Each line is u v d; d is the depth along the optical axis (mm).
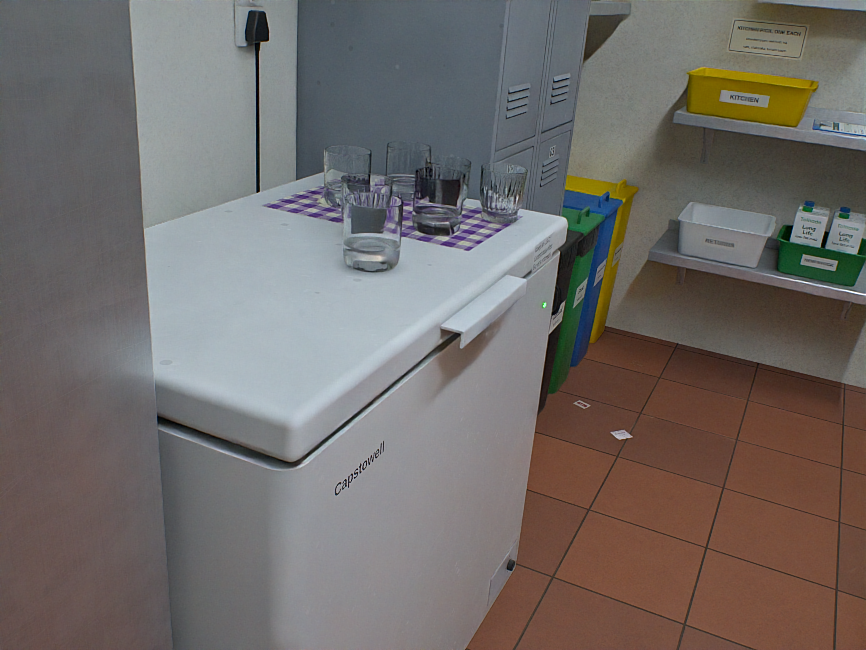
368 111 1683
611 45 2943
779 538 2097
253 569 891
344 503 948
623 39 2919
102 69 652
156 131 1406
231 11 1504
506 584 1861
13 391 647
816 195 2818
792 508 2225
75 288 680
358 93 1679
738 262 2707
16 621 706
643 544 2032
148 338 774
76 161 650
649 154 3012
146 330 768
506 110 1620
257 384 853
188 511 906
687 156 2957
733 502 2230
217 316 1003
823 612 1855
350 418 932
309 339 963
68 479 723
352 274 1174
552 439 2462
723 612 1830
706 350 3159
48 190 633
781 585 1929
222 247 1237
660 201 3051
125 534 809
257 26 1526
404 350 991
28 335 648
